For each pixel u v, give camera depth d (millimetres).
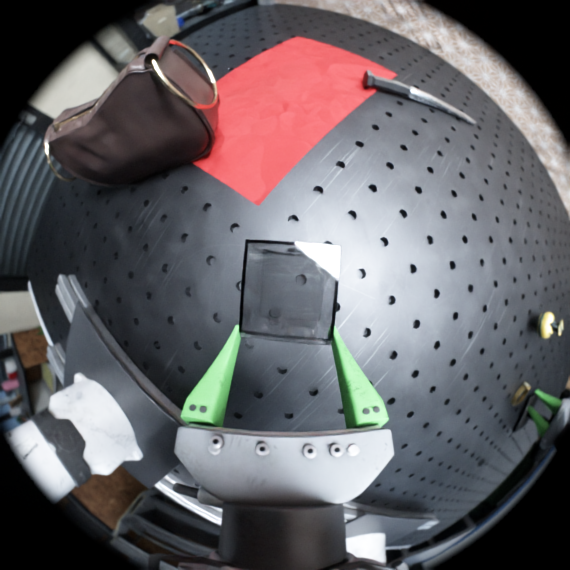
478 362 212
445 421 218
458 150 205
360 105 216
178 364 245
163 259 243
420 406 221
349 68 213
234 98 230
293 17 211
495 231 204
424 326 220
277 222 230
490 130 190
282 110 225
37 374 747
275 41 220
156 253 243
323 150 223
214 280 238
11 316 450
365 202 222
